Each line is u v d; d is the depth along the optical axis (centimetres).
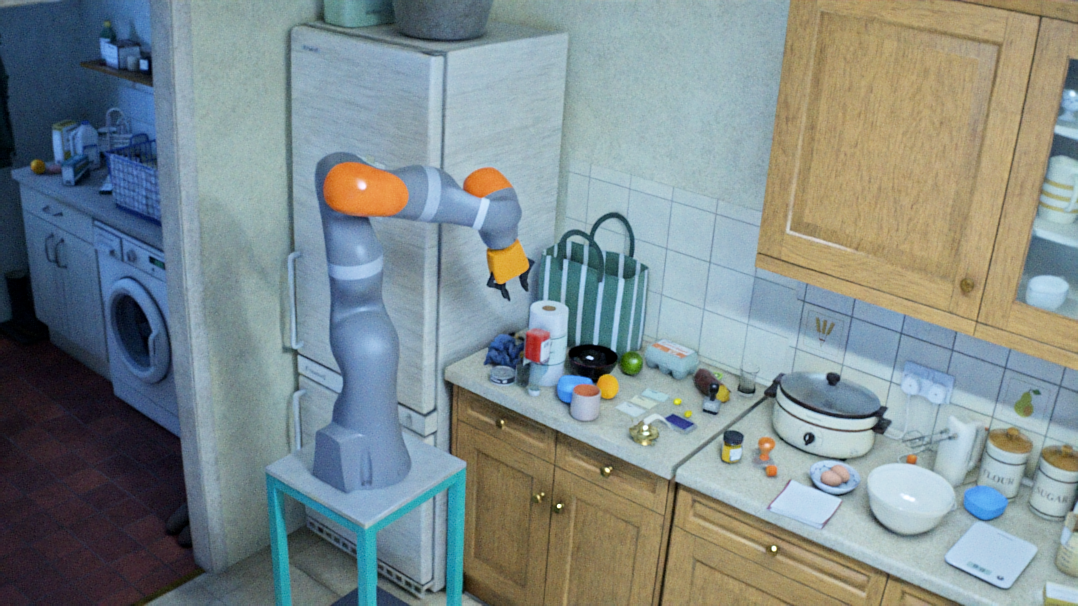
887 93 244.4
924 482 264.7
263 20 314.1
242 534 369.7
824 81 253.3
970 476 281.4
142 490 406.1
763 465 280.8
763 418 306.5
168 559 368.9
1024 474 280.3
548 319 308.0
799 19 252.5
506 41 307.3
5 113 479.7
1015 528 260.4
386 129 302.6
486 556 342.9
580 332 336.5
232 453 355.3
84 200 439.2
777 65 294.3
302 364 359.9
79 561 362.7
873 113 247.9
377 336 260.0
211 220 320.8
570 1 330.9
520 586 336.9
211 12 298.3
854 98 249.8
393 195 247.0
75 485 404.7
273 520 283.4
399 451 277.0
